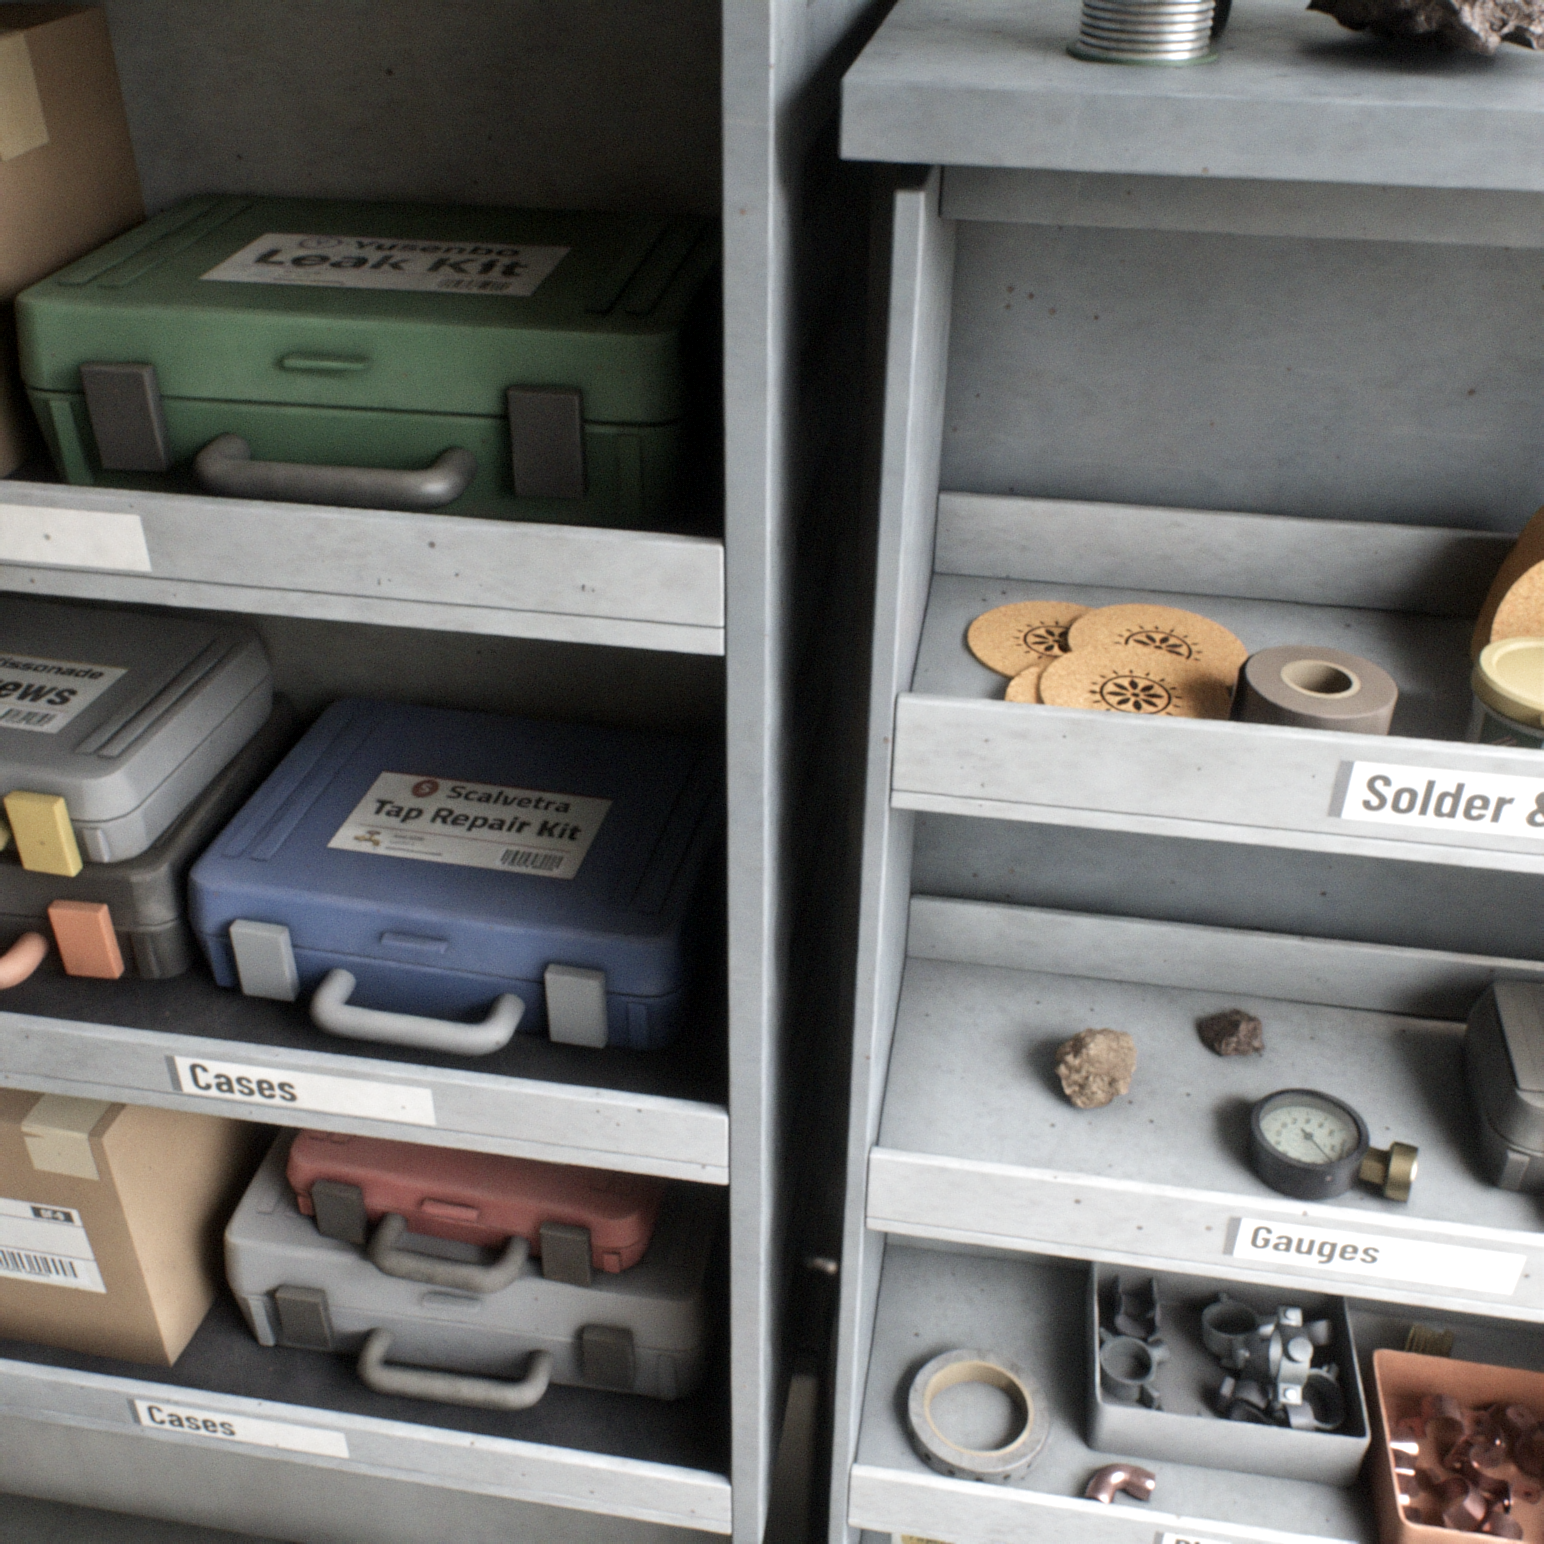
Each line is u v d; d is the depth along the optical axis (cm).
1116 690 80.9
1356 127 55.3
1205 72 58.9
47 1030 92.9
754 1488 105.5
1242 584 91.1
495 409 76.4
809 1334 124.4
